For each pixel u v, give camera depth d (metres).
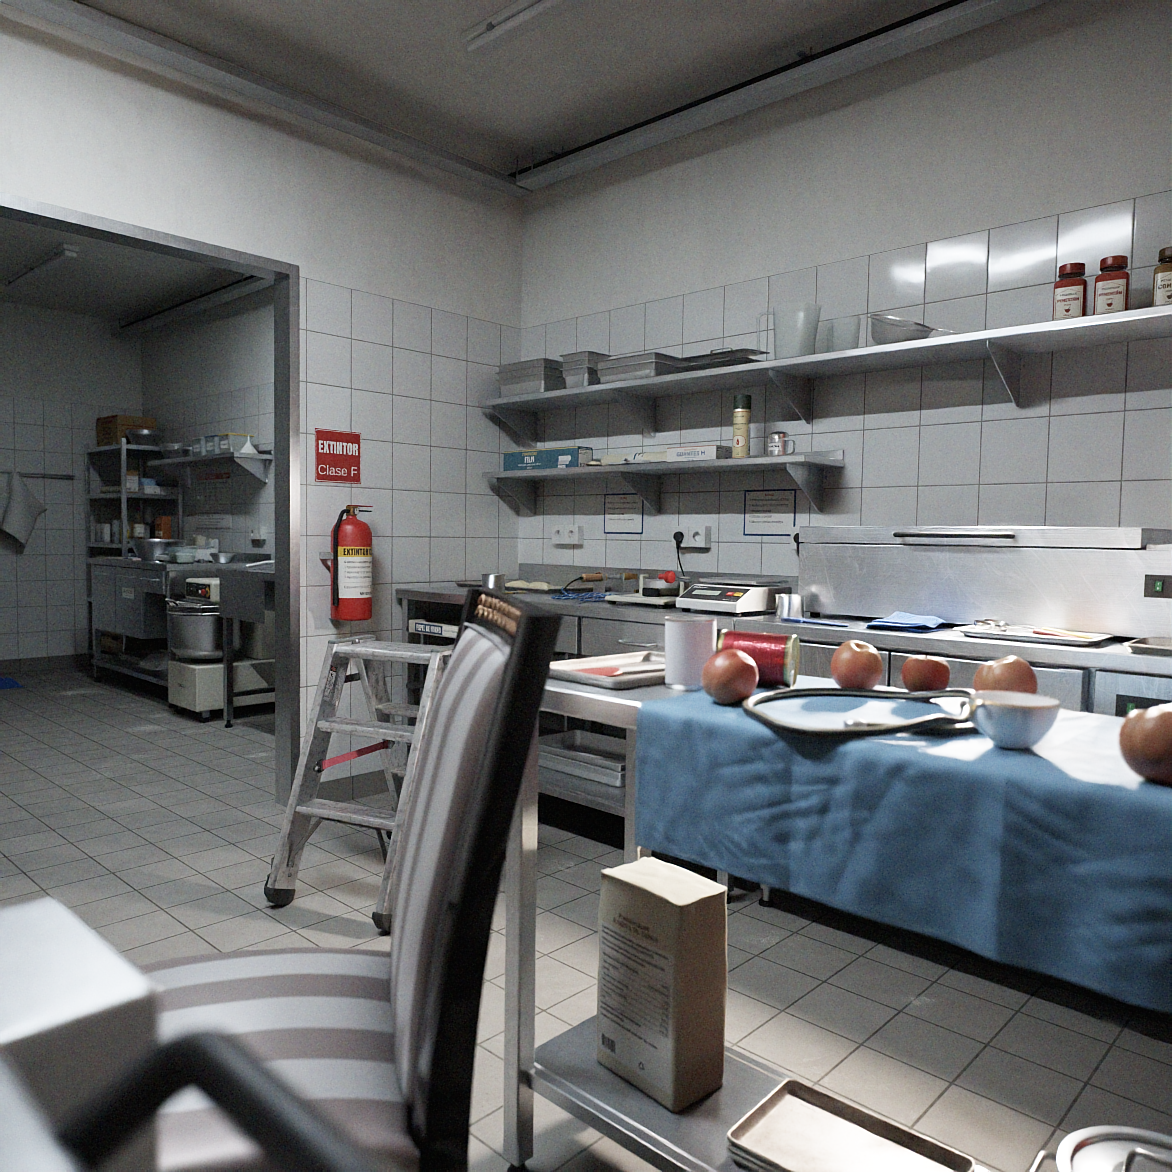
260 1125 0.297
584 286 4.043
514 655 0.970
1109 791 0.886
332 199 3.581
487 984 2.251
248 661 5.435
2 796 3.755
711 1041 1.484
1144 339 2.555
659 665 1.598
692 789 1.229
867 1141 1.353
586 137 3.832
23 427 6.918
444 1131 0.980
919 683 1.330
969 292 2.893
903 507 3.062
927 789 1.005
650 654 1.729
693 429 3.654
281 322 3.516
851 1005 2.178
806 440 3.306
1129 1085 1.875
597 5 2.877
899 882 1.031
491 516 4.257
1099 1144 1.122
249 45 3.147
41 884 2.838
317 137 3.521
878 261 3.098
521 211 4.300
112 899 2.732
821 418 3.262
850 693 1.369
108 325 7.318
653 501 3.749
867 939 2.538
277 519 3.582
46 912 0.518
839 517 3.225
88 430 7.248
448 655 2.744
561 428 4.168
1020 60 2.769
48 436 7.044
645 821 1.288
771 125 3.369
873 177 3.102
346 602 3.539
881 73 3.072
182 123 3.150
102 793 3.818
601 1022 1.570
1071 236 2.686
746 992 2.232
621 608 2.985
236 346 6.342
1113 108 2.601
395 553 3.877
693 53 3.153
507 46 3.127
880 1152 1.330
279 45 3.144
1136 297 2.575
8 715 5.360
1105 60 2.612
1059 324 2.441
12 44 2.774
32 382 6.947
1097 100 2.629
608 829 3.451
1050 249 2.726
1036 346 2.667
